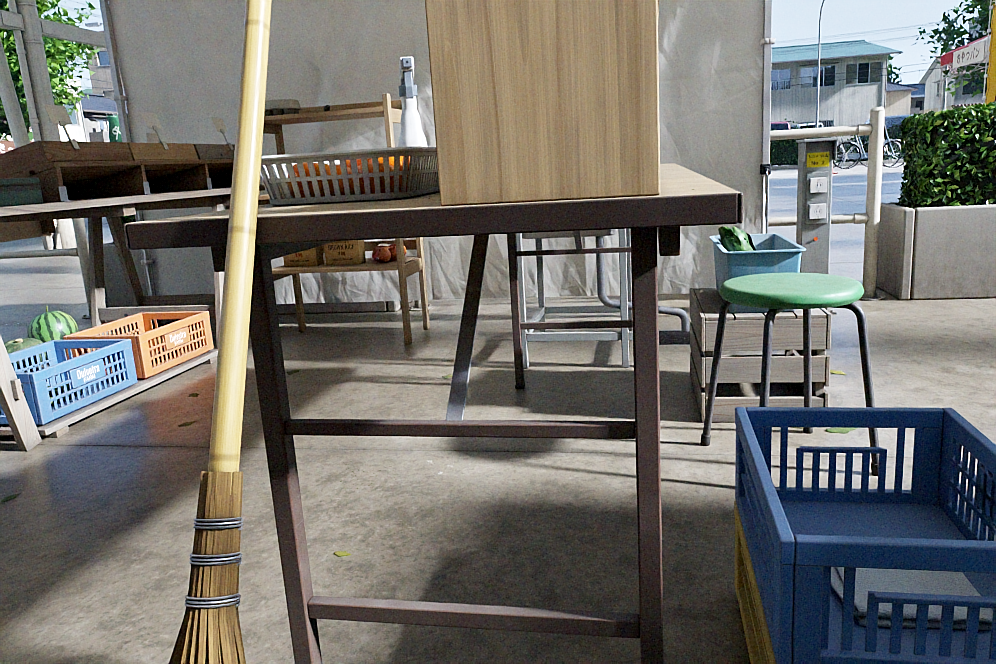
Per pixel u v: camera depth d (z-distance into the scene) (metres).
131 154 2.624
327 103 3.520
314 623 0.953
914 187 3.576
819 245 3.283
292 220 0.726
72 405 2.394
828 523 1.144
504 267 3.532
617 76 0.654
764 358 1.625
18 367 2.742
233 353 0.687
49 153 2.258
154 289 4.216
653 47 0.643
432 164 1.025
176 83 3.649
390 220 0.708
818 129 3.459
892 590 0.940
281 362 0.880
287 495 0.898
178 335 2.935
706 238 3.336
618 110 0.660
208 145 3.085
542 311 3.148
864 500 1.200
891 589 0.942
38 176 2.258
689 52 3.195
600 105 0.662
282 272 3.264
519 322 2.459
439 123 0.691
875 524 1.132
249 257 0.708
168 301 3.579
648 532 0.823
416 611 0.906
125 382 2.633
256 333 0.858
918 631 0.807
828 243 3.275
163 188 3.048
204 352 3.124
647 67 0.647
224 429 0.675
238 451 0.683
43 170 2.248
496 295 3.573
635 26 0.642
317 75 3.525
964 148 3.401
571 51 0.656
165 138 3.742
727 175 3.262
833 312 3.306
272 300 0.862
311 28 3.458
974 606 0.783
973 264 3.405
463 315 0.938
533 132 0.678
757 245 2.370
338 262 3.311
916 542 0.779
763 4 3.079
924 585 0.946
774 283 1.714
